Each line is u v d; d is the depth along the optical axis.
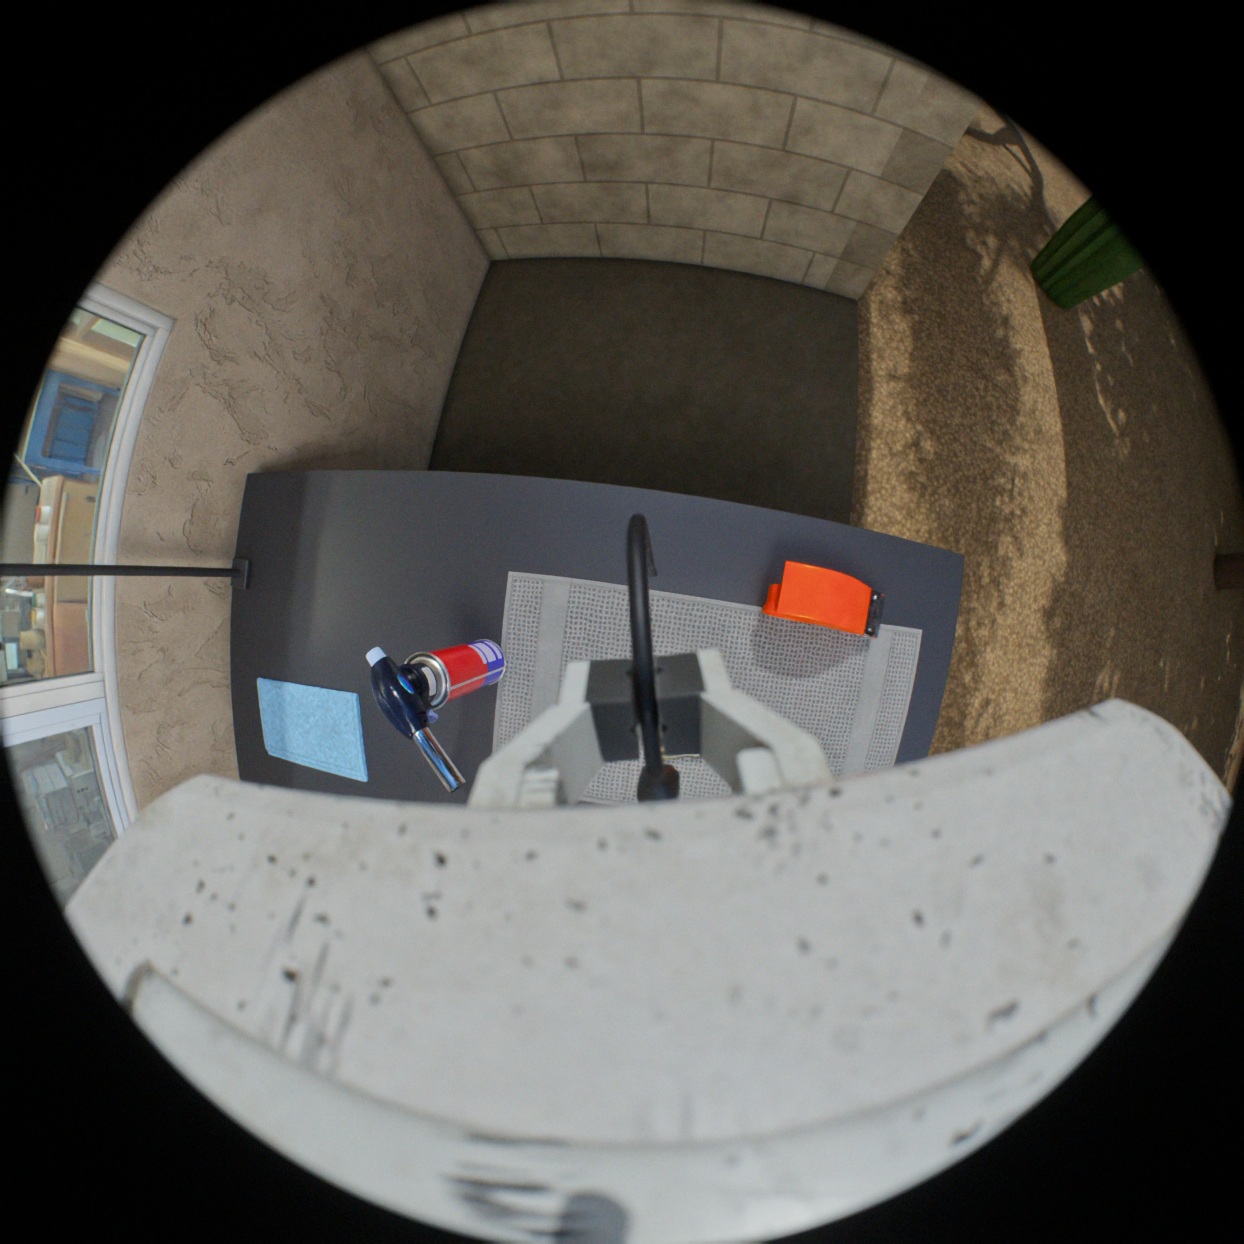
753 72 0.413
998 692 1.291
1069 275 0.879
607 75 0.478
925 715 0.548
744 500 1.321
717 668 0.085
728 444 1.313
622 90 0.528
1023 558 1.245
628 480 1.350
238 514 0.664
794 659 0.560
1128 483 1.125
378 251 0.772
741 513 0.557
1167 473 1.060
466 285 1.243
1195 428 0.958
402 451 1.226
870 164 0.595
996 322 1.165
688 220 1.029
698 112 0.578
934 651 0.541
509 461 1.381
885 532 1.305
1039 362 1.152
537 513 0.581
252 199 0.354
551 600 0.585
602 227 1.116
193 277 0.342
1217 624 1.034
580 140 0.717
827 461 1.285
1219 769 1.042
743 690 0.569
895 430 1.273
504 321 1.348
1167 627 1.130
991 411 1.215
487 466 1.389
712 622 0.567
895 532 1.301
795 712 0.565
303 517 0.620
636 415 1.333
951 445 1.251
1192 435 0.973
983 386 1.209
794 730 0.065
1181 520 1.063
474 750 0.614
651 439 1.334
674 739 0.085
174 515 0.500
